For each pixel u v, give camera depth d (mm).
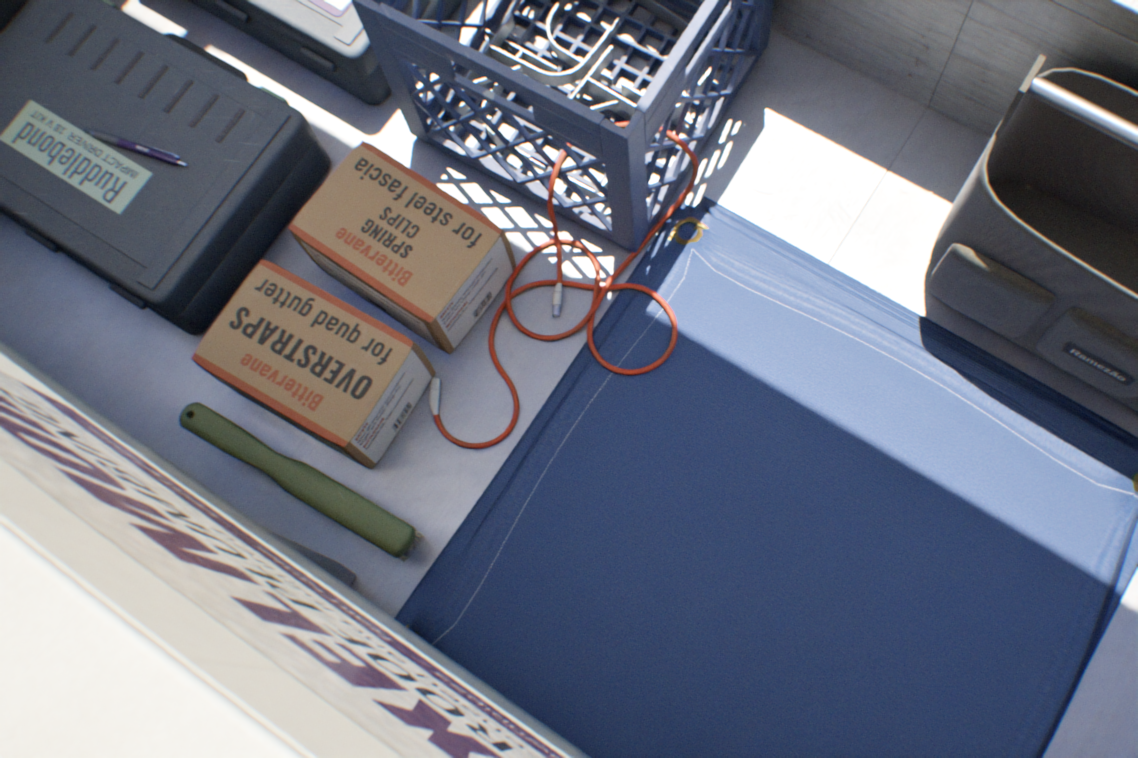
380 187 1211
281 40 1353
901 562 1139
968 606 1121
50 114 1264
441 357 1259
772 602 1134
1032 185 1268
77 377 1279
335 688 392
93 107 1263
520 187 1290
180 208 1213
